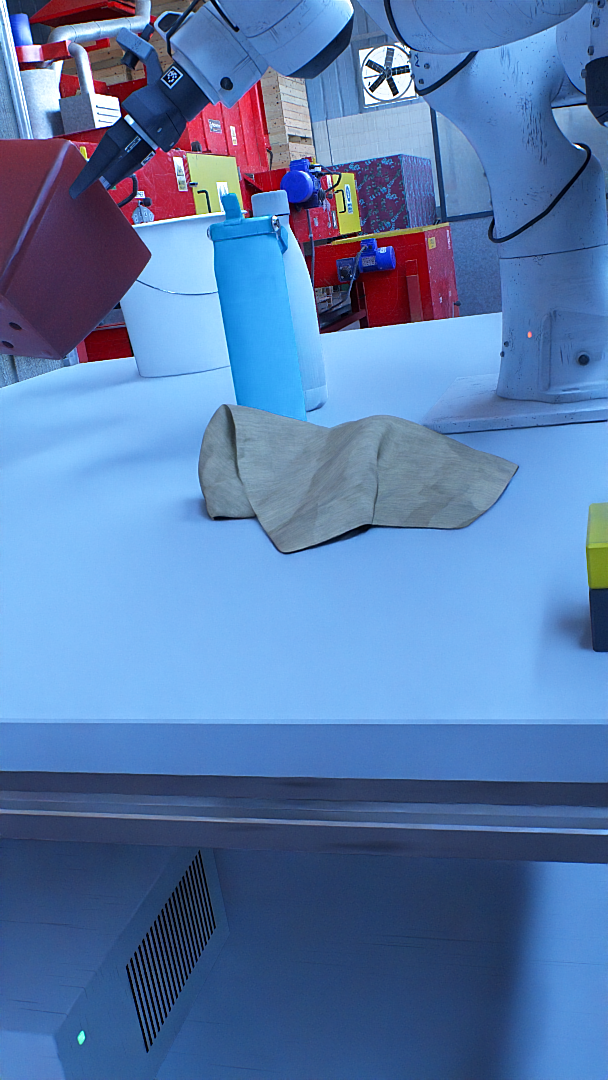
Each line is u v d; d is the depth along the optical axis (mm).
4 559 791
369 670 495
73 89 13252
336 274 5741
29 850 1208
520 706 436
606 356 996
